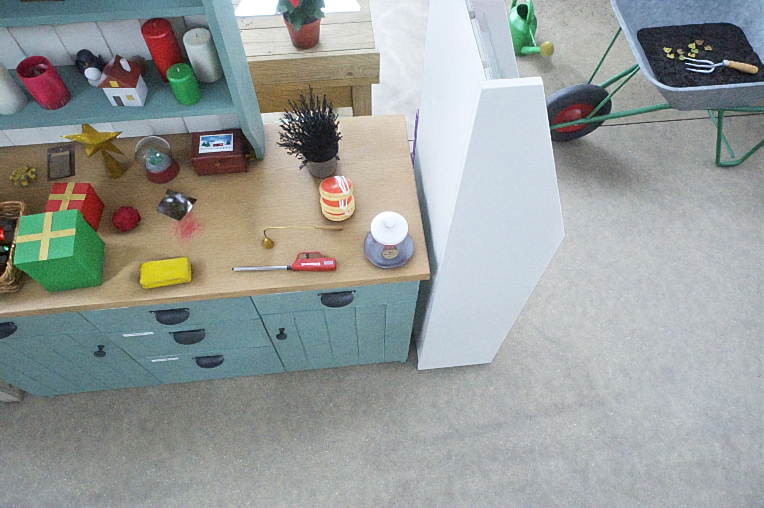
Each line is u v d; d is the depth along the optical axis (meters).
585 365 2.210
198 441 2.059
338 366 2.098
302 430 2.081
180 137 1.651
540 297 2.350
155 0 1.101
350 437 2.070
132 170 1.591
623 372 2.197
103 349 1.709
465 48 0.964
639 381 2.180
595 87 2.473
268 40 1.940
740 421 2.109
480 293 1.597
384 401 2.135
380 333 1.838
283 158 1.616
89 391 2.145
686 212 2.563
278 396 2.141
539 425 2.096
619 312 2.320
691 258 2.447
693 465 2.032
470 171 1.075
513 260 1.433
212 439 2.063
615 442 2.069
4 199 1.540
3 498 1.961
